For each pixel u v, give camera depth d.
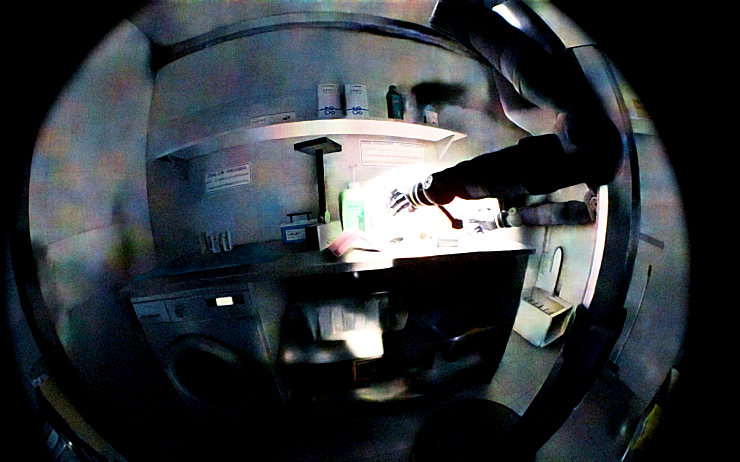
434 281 1.403
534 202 1.334
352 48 0.777
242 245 1.097
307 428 0.955
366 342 0.893
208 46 0.542
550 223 0.433
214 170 0.948
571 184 0.130
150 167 0.829
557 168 0.127
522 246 0.767
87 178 0.367
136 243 0.831
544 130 0.248
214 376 0.982
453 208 1.025
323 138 0.646
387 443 0.845
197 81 0.687
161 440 0.674
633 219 0.093
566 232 1.193
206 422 0.872
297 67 0.796
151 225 0.963
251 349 0.738
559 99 0.078
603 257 0.167
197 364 0.930
